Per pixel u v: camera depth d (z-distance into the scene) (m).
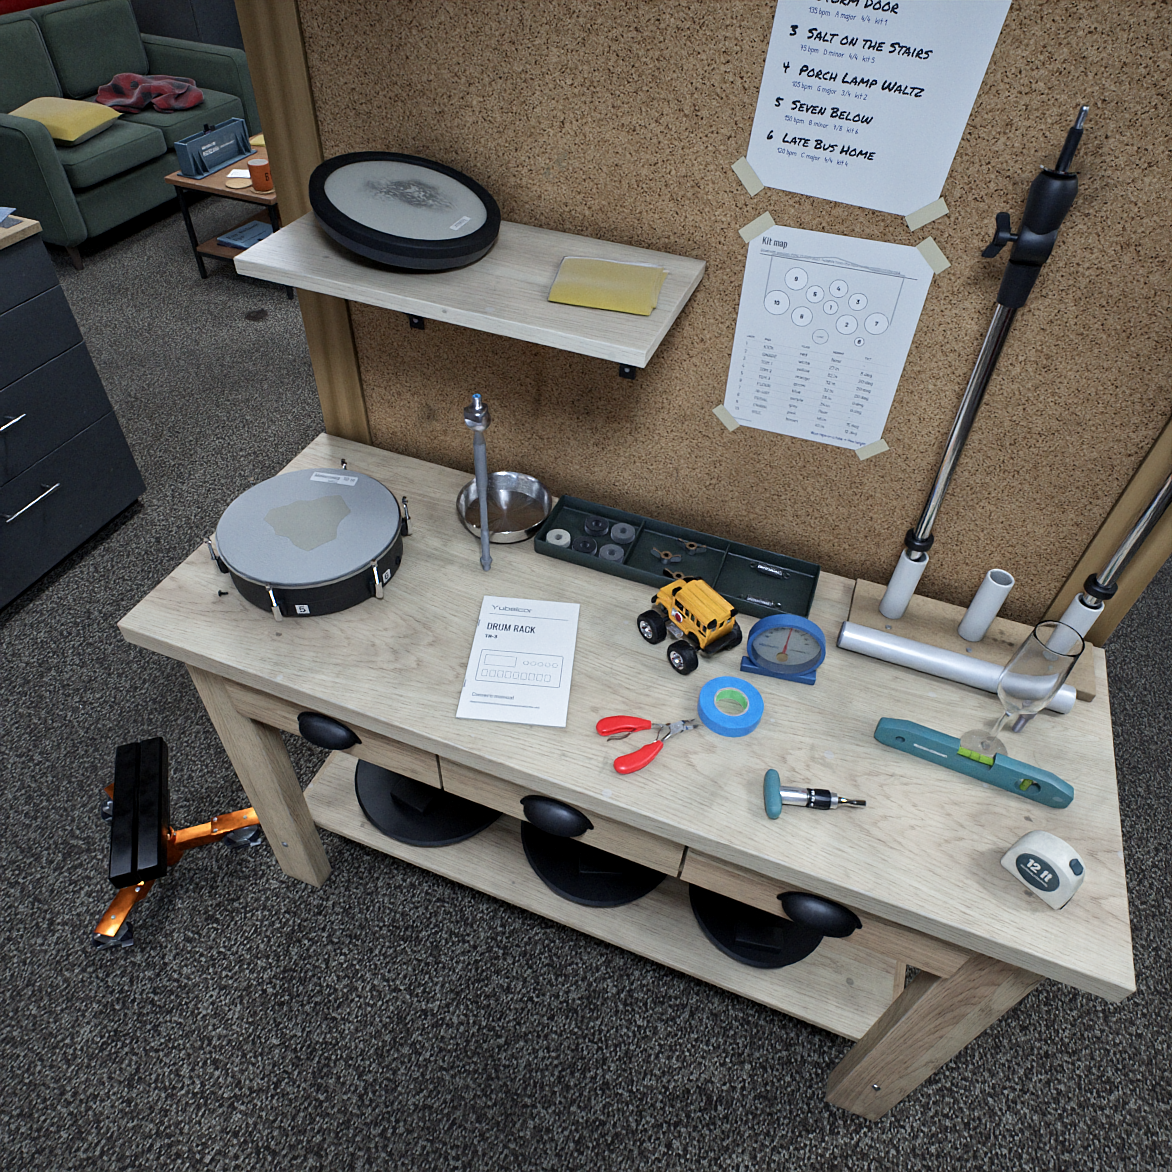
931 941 0.967
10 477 2.052
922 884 0.921
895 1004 1.211
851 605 1.200
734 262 1.028
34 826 1.774
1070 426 1.012
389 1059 1.489
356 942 1.631
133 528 2.447
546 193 1.056
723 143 0.943
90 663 2.089
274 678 1.084
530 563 1.258
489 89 0.997
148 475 2.624
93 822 1.786
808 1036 1.545
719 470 1.242
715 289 1.060
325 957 1.609
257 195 3.186
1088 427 1.005
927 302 0.977
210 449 2.732
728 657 1.142
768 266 1.015
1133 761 2.011
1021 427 1.035
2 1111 1.409
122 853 1.489
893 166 0.896
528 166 1.042
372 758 1.178
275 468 2.676
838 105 0.877
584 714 1.064
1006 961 0.898
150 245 3.791
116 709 1.994
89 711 1.987
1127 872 1.805
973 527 1.151
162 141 3.709
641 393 1.202
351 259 0.997
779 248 0.996
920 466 1.119
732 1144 1.419
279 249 1.008
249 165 3.135
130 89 3.820
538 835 1.551
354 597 1.164
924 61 0.826
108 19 3.849
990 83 0.819
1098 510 1.070
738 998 1.587
